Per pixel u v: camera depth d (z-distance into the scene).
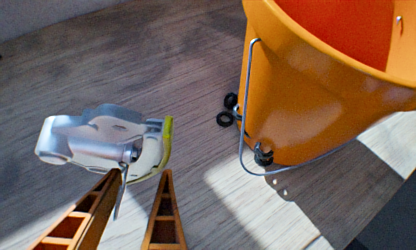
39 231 0.313
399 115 0.540
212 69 0.515
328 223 0.389
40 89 0.426
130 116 0.085
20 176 0.345
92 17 0.541
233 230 0.362
